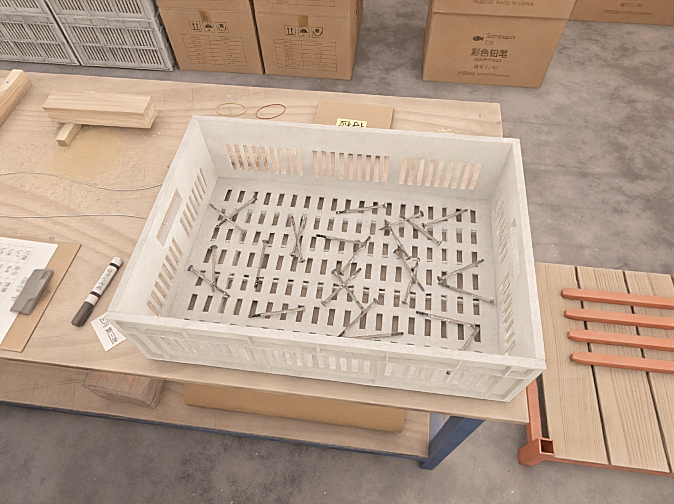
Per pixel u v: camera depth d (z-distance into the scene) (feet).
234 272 2.815
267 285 2.762
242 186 3.189
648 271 5.800
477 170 3.286
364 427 4.066
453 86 7.813
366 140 2.780
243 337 2.159
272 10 7.093
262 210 3.072
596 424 4.389
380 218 3.015
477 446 4.731
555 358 4.746
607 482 4.529
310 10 7.008
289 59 7.765
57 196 3.234
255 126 2.799
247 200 3.120
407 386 2.414
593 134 7.128
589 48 8.306
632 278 5.232
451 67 7.621
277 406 4.048
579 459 4.227
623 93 7.629
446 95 7.691
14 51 8.312
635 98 7.556
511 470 4.604
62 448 4.802
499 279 2.657
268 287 2.754
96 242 3.013
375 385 2.428
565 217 6.280
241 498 4.517
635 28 8.608
